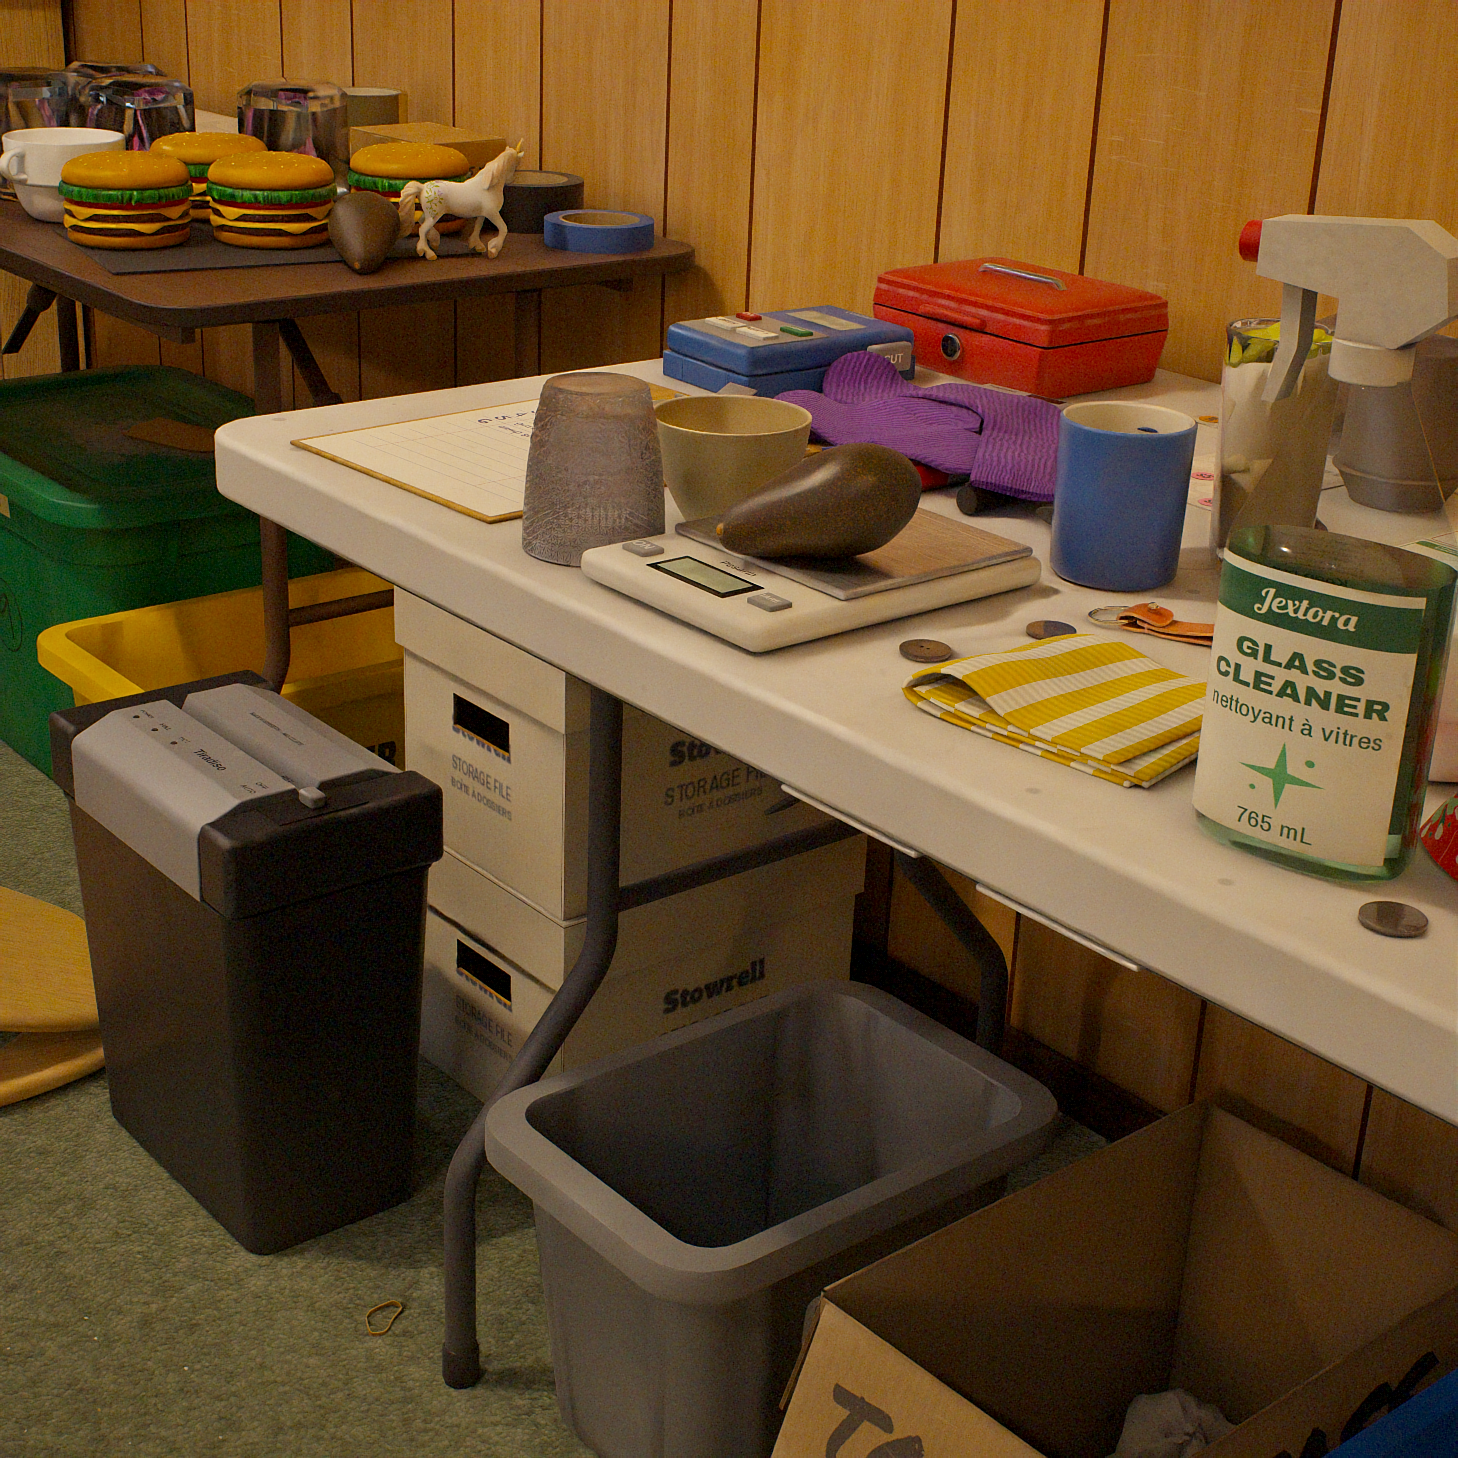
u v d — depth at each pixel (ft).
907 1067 5.835
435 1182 6.642
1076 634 3.944
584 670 4.143
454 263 7.105
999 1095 5.586
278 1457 5.519
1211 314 6.047
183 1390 5.736
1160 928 3.154
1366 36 5.503
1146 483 4.219
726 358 5.583
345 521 4.723
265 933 5.850
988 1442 4.296
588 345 8.286
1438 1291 4.993
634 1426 5.340
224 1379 5.782
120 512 8.147
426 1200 6.555
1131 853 3.218
